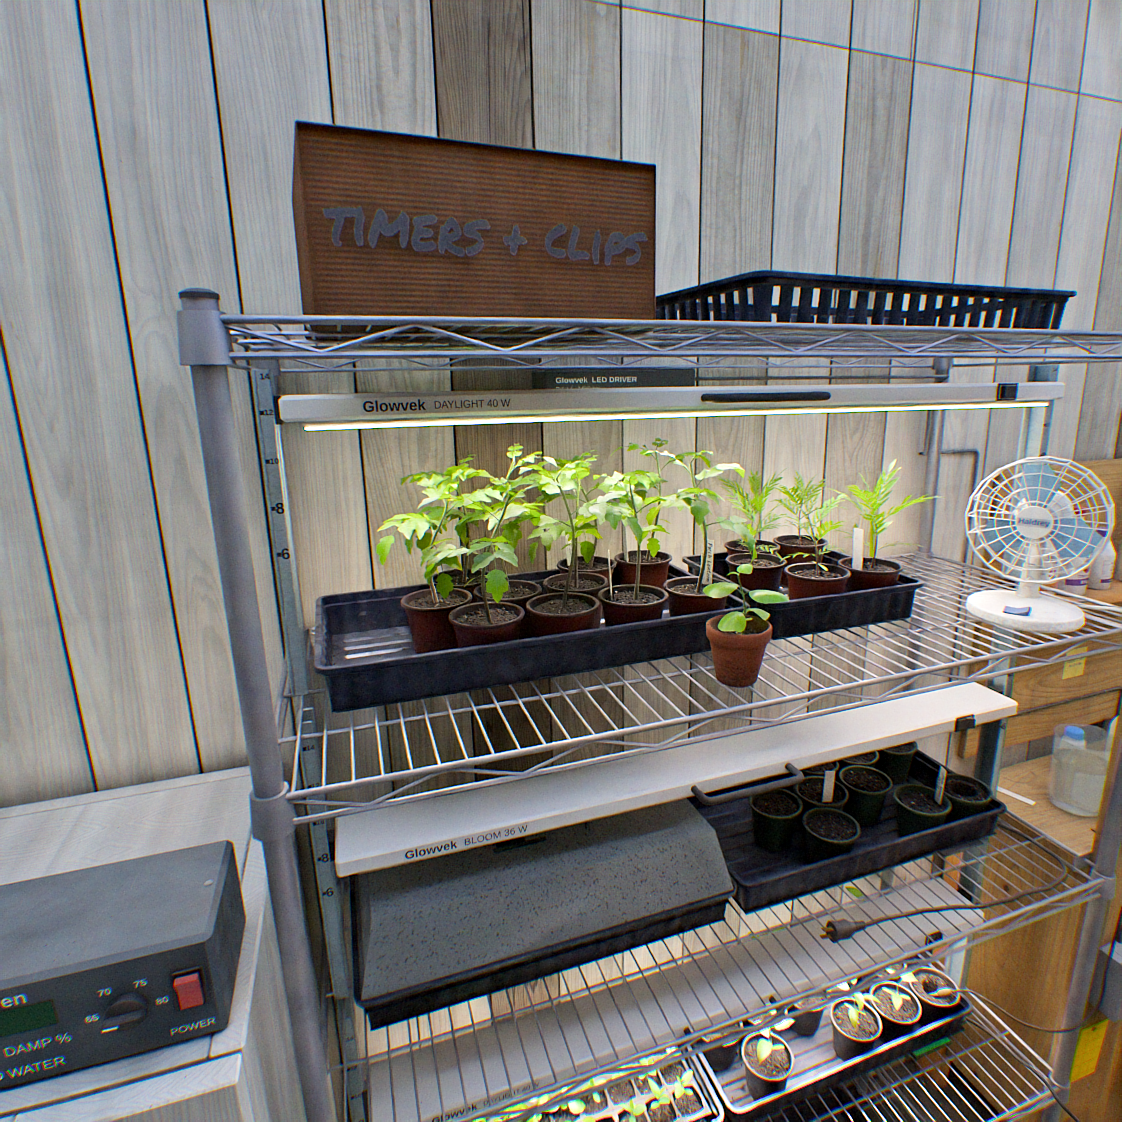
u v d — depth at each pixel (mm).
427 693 763
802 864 1106
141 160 831
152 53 811
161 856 662
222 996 584
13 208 799
